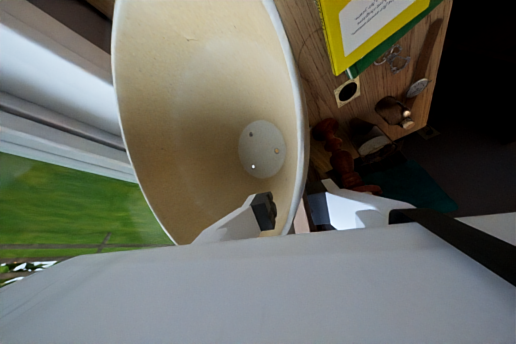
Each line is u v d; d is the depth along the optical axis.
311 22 0.190
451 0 0.180
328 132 0.333
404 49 0.223
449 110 0.811
